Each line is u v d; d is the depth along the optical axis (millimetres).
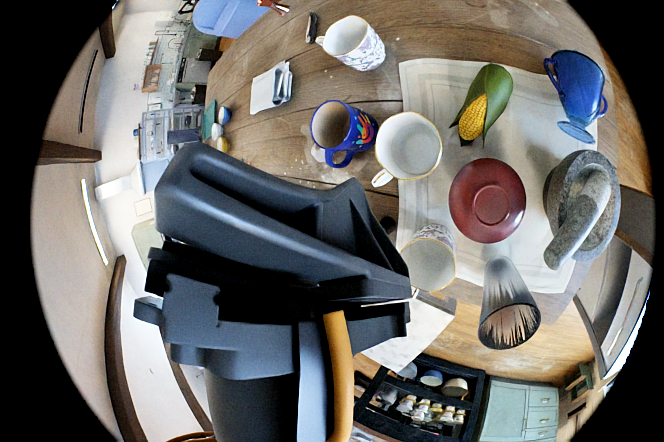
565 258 80
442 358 1238
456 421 617
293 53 342
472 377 977
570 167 80
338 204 85
